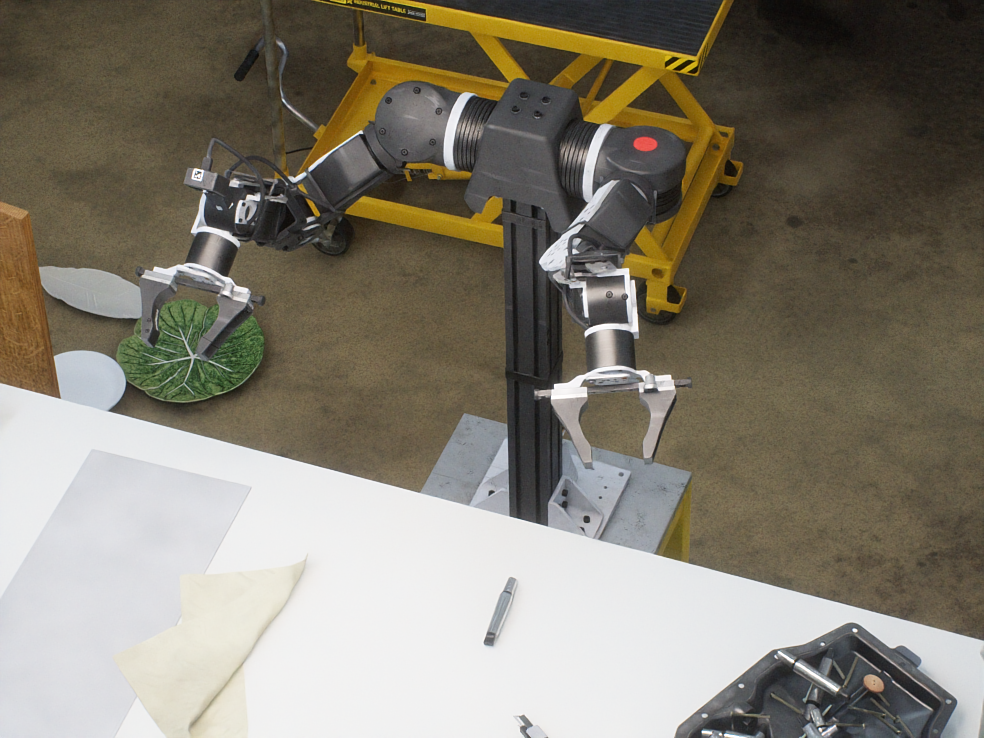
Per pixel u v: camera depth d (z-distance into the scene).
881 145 5.555
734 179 5.394
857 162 5.520
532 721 3.547
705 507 4.873
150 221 5.442
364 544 3.767
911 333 5.172
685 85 5.703
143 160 5.573
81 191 5.510
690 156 5.281
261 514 3.810
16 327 4.378
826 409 5.037
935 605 4.703
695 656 3.616
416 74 5.547
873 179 5.482
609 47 4.777
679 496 4.239
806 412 5.032
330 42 5.831
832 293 5.253
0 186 5.527
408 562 3.742
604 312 3.297
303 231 3.789
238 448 3.900
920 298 5.238
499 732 3.535
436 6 4.849
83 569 3.743
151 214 5.457
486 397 5.078
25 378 4.452
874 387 5.074
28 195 5.505
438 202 5.463
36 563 3.753
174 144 5.607
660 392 3.264
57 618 3.683
